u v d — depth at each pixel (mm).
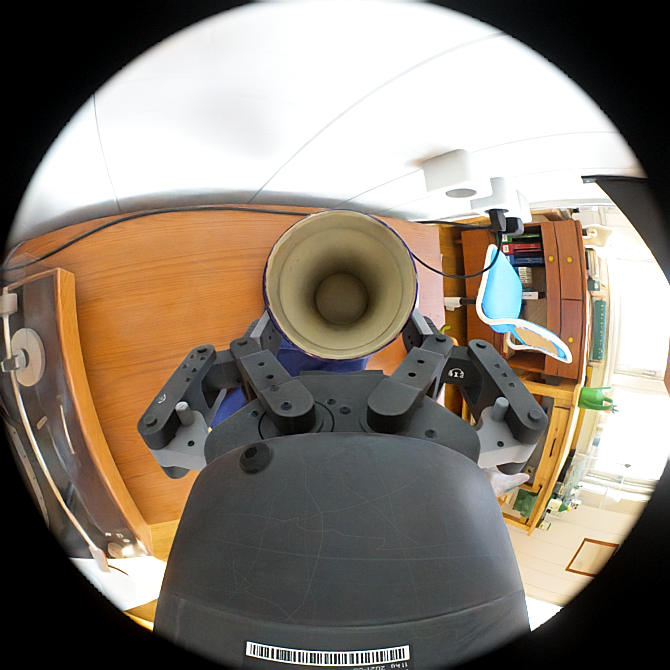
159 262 264
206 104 127
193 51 66
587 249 1024
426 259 515
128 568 617
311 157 255
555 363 1130
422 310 518
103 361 232
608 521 871
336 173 307
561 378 1407
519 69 78
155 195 258
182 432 81
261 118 166
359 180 335
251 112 154
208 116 144
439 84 124
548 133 148
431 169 264
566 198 305
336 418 81
